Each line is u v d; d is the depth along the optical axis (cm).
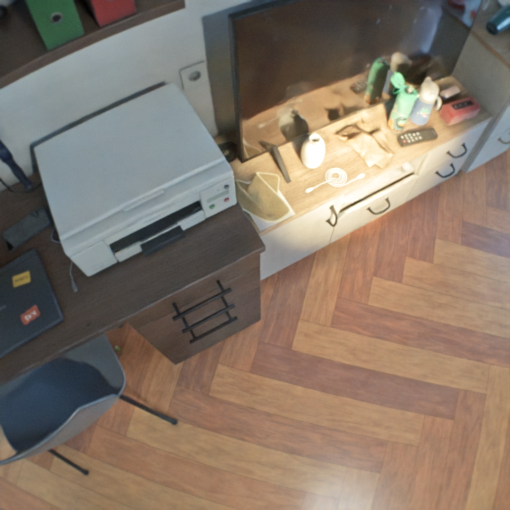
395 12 109.2
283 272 183.6
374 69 128.6
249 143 129.5
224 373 165.3
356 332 172.0
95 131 101.0
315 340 170.8
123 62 105.8
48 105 103.3
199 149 97.8
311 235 158.7
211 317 120.4
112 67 105.2
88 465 148.0
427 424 154.8
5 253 105.6
